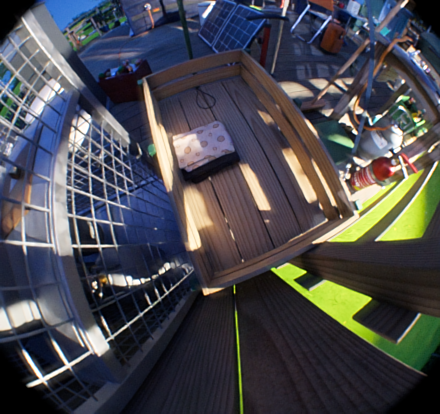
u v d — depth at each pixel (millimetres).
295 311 254
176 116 688
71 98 207
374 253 166
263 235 555
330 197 478
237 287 559
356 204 371
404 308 80
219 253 548
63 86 191
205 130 627
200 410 76
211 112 683
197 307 480
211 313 399
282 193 585
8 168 191
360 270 176
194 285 349
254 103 686
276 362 141
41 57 88
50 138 178
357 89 513
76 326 109
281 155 619
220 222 572
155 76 551
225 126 660
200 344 248
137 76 885
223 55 565
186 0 1266
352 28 1851
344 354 95
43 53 84
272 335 211
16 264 102
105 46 1701
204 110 687
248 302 392
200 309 454
